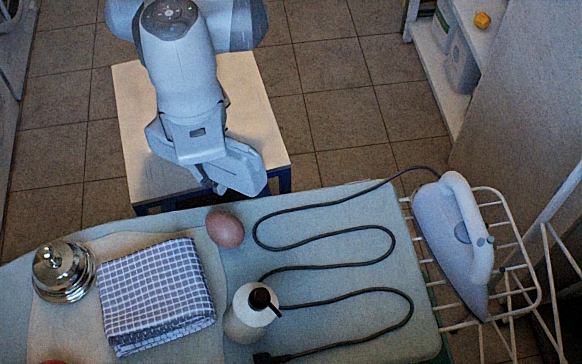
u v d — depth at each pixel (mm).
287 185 1361
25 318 913
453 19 2107
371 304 925
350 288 940
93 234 997
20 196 2057
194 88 677
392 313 916
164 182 1262
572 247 1387
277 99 2293
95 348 885
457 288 935
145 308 852
